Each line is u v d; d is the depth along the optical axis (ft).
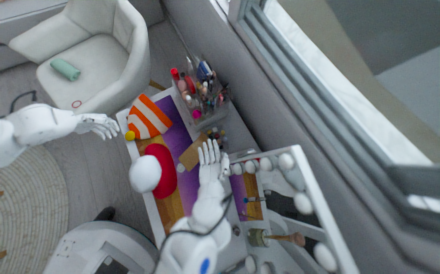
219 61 3.571
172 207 3.089
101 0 3.801
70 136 5.199
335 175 1.885
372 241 1.933
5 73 5.830
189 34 4.896
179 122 3.532
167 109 3.619
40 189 4.789
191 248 1.680
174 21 6.034
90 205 4.675
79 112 3.375
